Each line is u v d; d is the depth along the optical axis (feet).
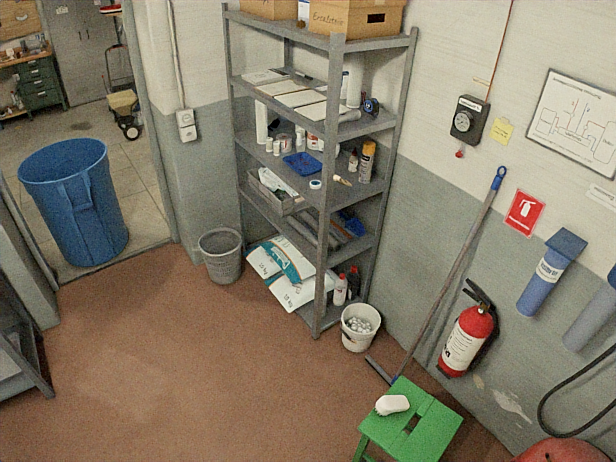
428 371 6.842
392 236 6.379
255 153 6.512
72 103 16.453
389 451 4.387
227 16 5.573
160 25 5.508
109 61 16.468
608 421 3.996
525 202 4.122
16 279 6.217
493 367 5.438
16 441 5.317
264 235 9.670
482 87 4.051
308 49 6.378
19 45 14.681
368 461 5.198
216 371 6.722
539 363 4.692
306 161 6.314
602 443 4.145
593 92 3.059
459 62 4.164
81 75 16.025
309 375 6.749
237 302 8.004
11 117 15.809
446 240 5.388
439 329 6.204
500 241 4.616
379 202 6.342
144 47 6.021
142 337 7.186
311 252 6.335
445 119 4.640
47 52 14.217
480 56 3.920
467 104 4.122
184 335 7.289
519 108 3.786
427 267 5.930
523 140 3.885
